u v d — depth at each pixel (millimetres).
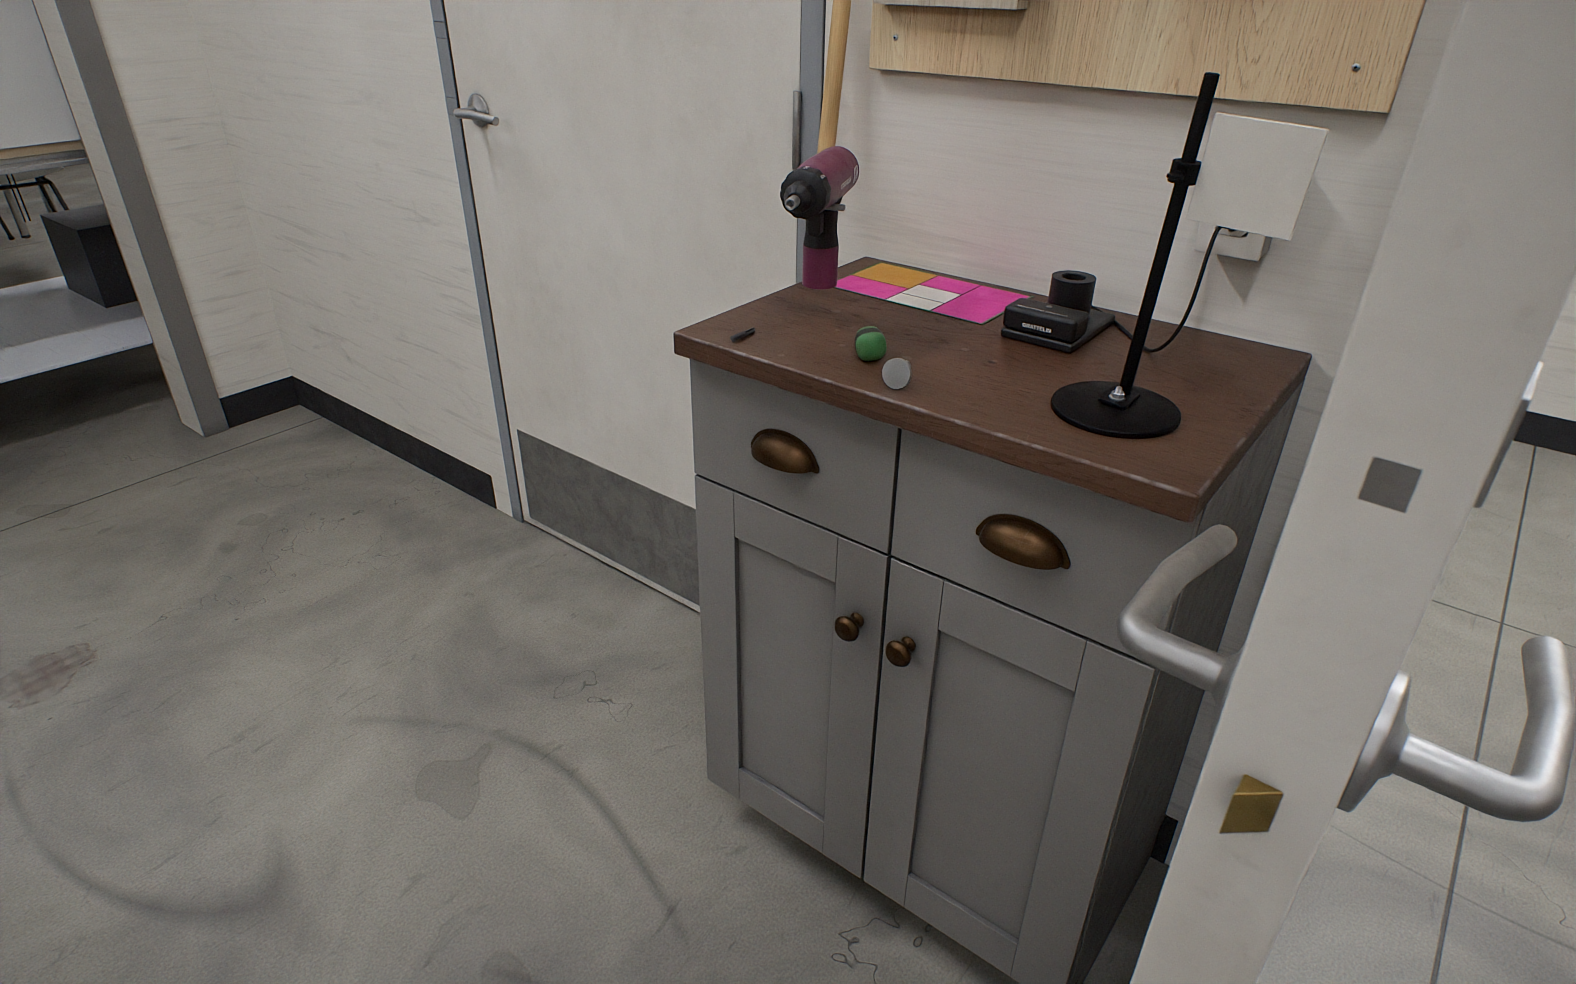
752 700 1374
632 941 1379
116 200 2473
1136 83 1055
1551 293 236
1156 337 1107
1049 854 1100
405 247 2219
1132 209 1133
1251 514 1096
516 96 1758
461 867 1488
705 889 1456
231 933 1387
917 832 1253
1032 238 1228
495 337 2131
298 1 2093
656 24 1481
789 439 1094
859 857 1347
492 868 1487
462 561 2232
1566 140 223
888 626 1119
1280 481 1150
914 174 1299
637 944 1375
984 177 1236
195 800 1603
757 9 1353
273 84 2307
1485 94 230
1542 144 226
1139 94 1077
